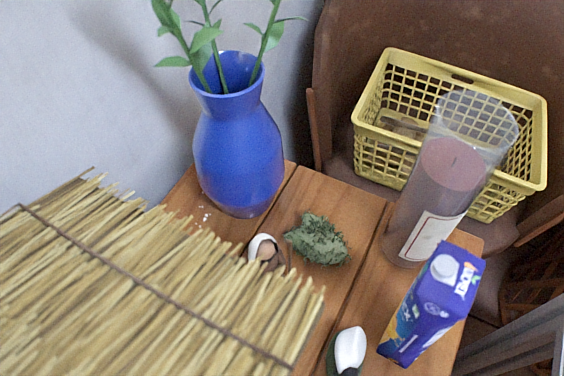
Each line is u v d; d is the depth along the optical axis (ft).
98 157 1.225
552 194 2.086
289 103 2.754
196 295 0.693
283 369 0.596
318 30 2.125
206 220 1.451
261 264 1.080
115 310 0.626
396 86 3.082
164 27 0.754
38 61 0.880
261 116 1.118
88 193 0.871
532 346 1.243
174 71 1.416
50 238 0.732
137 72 1.235
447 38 2.675
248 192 1.238
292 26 2.250
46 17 0.849
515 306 3.182
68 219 0.789
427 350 1.152
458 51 2.723
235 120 1.058
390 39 2.688
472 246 1.362
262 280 0.738
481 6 2.407
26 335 0.555
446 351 1.146
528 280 3.102
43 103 0.945
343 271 1.321
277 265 1.151
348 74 2.681
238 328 0.647
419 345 0.917
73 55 0.971
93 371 0.539
